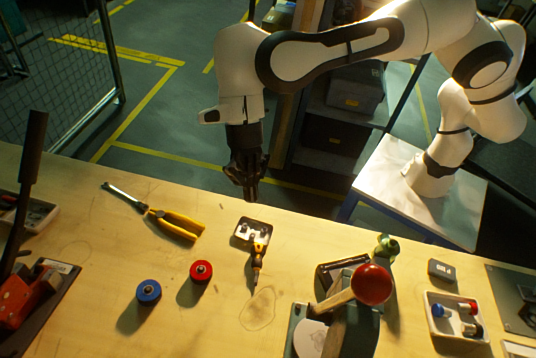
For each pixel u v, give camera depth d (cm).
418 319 72.3
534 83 345.4
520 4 536.0
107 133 223.1
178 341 61.7
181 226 79.1
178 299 67.0
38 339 58.3
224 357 61.0
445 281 79.9
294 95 181.7
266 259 76.7
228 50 58.0
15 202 75.7
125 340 60.3
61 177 83.2
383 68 238.5
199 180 207.4
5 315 53.9
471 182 122.6
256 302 69.2
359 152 222.1
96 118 231.7
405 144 132.4
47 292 62.8
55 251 69.8
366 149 256.3
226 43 57.9
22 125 215.6
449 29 58.0
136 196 83.0
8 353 55.4
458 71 64.5
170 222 79.3
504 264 86.7
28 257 68.0
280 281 73.4
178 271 71.2
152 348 60.1
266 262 76.1
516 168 221.5
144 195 83.6
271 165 223.9
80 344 58.8
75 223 75.0
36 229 70.6
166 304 66.0
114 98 233.5
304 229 84.3
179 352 60.4
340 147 221.6
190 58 309.5
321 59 52.3
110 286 66.6
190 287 69.2
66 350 57.8
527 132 315.5
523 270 86.4
